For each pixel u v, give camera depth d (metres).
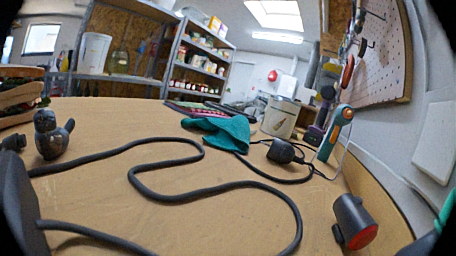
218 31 1.972
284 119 0.392
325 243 0.079
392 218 0.052
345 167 0.255
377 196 0.097
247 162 0.196
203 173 0.150
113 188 0.085
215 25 1.849
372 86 0.206
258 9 2.206
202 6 2.217
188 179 0.133
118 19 1.073
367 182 0.136
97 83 1.223
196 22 1.505
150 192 0.093
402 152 0.089
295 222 0.105
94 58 0.830
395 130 0.118
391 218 0.054
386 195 0.080
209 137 0.253
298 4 1.417
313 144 0.455
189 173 0.143
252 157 0.228
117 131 0.171
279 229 0.095
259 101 0.735
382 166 0.110
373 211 0.090
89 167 0.090
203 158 0.182
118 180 0.095
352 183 0.186
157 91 2.000
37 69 0.066
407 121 0.088
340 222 0.086
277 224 0.101
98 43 0.795
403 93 0.087
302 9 1.493
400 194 0.056
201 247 0.069
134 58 1.500
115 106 0.270
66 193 0.054
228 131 0.248
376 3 0.123
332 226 0.096
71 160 0.078
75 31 2.102
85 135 0.128
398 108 0.116
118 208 0.072
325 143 0.292
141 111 0.293
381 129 0.166
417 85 0.063
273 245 0.079
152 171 0.125
